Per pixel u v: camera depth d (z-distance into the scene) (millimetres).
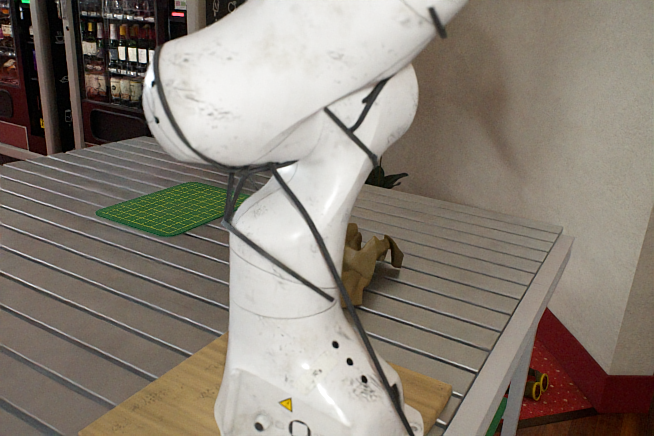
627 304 1661
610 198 1754
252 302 529
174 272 954
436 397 655
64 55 3281
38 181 1366
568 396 1844
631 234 1647
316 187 515
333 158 503
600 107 1817
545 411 1767
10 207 1194
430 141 3054
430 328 831
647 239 1593
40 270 935
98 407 634
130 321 804
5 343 739
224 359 701
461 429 638
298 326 531
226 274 958
